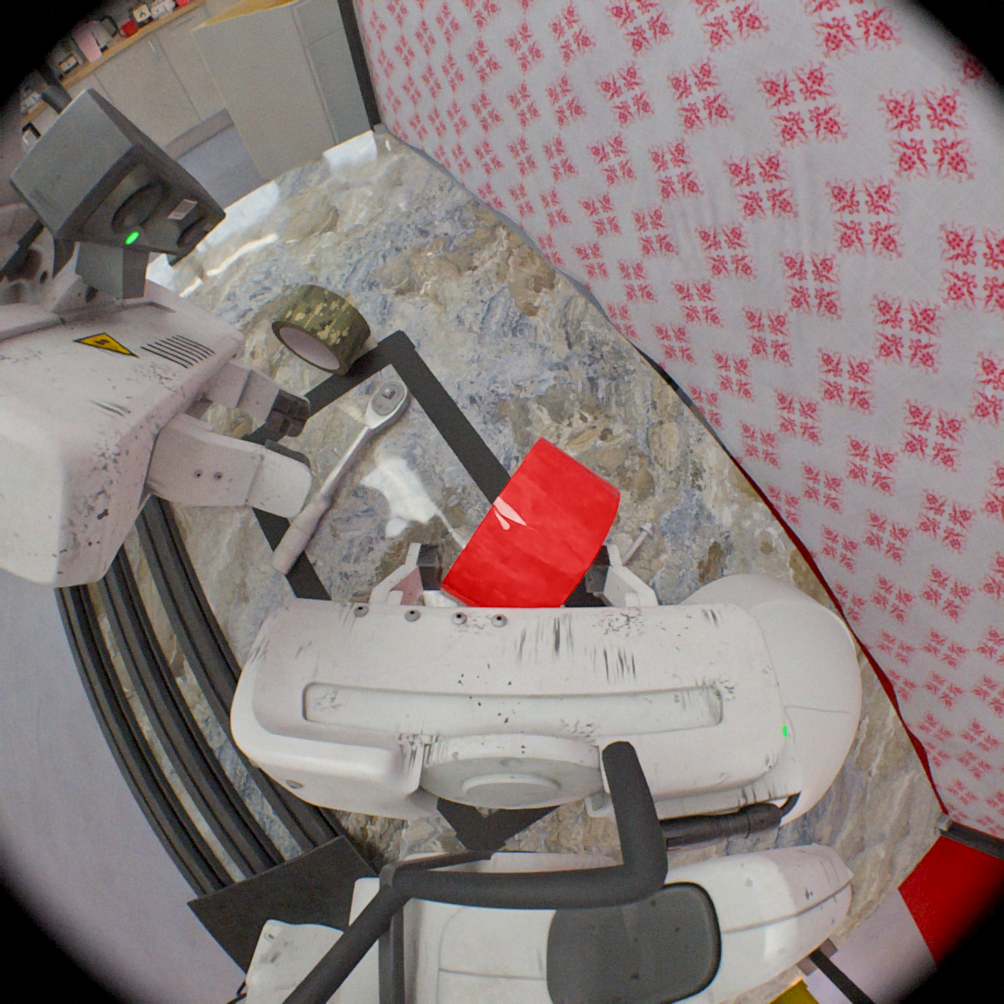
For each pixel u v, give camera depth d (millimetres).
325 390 509
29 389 51
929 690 339
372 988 51
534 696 133
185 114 1558
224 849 360
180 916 818
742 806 108
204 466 101
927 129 115
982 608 233
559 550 186
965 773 300
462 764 108
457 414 498
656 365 1012
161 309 164
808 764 232
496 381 509
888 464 284
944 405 210
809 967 285
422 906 65
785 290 289
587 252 489
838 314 255
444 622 156
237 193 1618
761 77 172
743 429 439
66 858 816
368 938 51
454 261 560
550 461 203
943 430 219
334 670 137
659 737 118
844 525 375
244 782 387
